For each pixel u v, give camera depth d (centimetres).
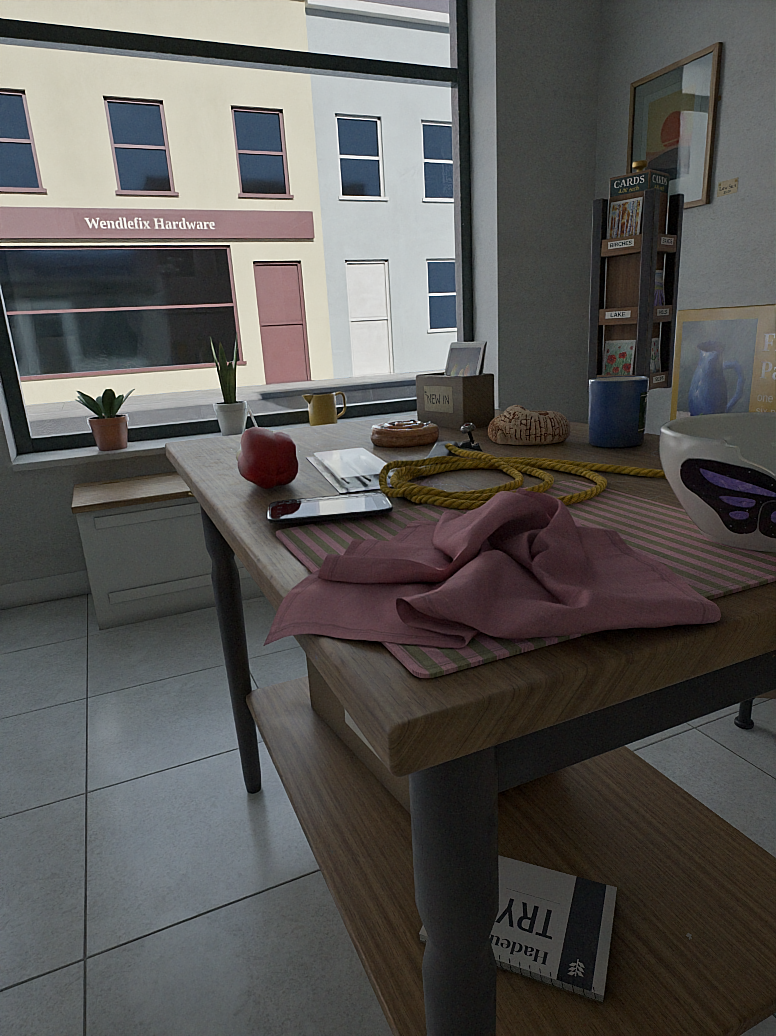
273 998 97.1
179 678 191.1
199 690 183.9
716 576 45.8
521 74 282.8
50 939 109.0
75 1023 95.2
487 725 33.3
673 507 62.7
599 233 207.7
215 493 80.8
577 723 44.4
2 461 238.5
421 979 73.5
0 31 226.5
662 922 78.7
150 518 223.7
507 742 42.2
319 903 112.9
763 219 238.2
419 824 41.7
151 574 228.9
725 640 39.4
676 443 50.3
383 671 36.3
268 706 129.6
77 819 136.4
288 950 104.6
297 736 119.4
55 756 157.9
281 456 77.8
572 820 95.6
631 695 37.2
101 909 114.2
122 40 241.1
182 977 101.1
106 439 253.3
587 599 37.5
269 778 145.6
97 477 252.8
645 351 206.0
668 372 219.1
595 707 36.2
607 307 215.2
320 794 104.0
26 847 129.5
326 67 271.2
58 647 215.5
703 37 248.0
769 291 240.6
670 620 38.3
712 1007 68.8
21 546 247.8
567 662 36.1
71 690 187.9
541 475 77.2
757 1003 68.9
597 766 106.8
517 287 306.8
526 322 313.2
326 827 97.0
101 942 107.9
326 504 66.9
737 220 247.5
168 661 201.7
